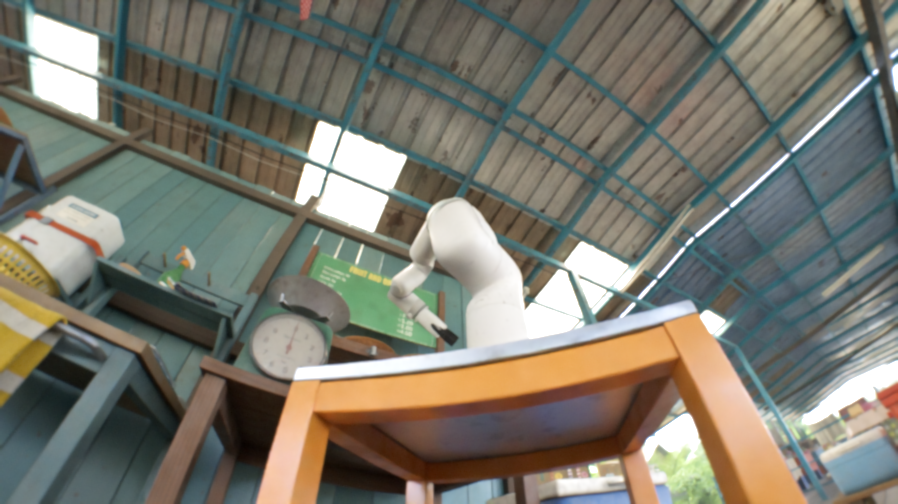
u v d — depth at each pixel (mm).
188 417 394
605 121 2307
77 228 739
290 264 1577
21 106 1090
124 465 618
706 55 1808
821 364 6644
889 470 916
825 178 2394
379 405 239
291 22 1792
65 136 1186
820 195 2558
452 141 2426
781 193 2612
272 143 2089
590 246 3105
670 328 221
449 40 1938
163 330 970
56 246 658
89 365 343
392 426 348
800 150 2113
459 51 1998
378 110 2236
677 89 2037
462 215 540
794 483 112
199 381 913
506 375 235
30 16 1214
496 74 2106
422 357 266
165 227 1274
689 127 2249
